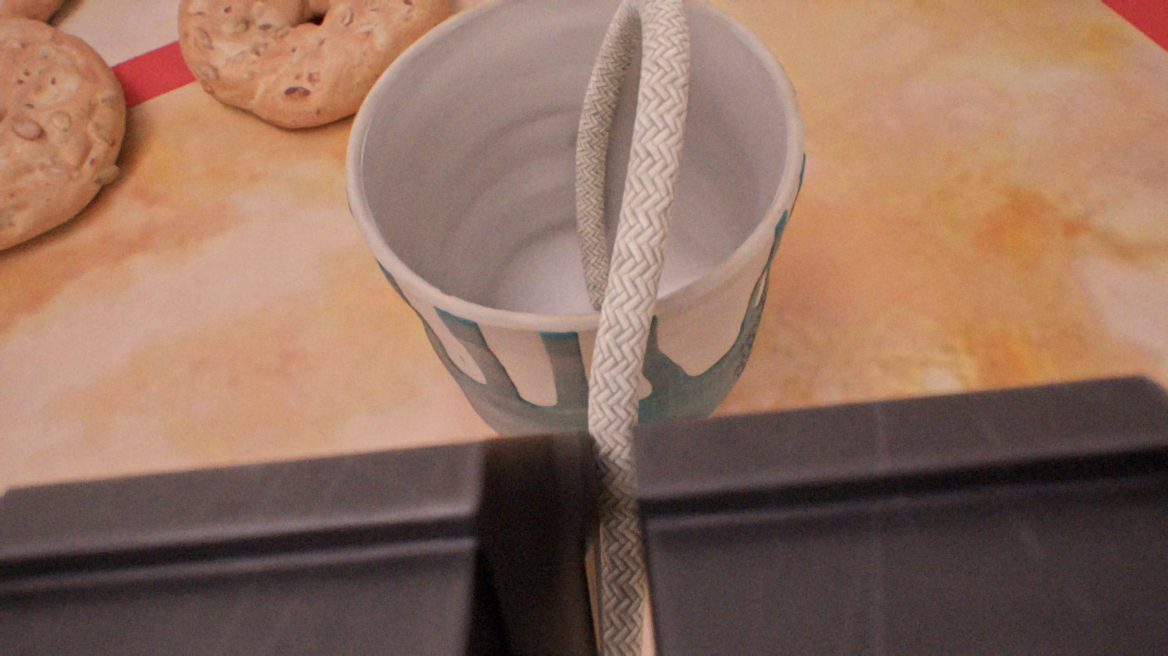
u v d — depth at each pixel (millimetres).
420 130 177
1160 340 231
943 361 234
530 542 56
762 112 164
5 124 271
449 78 178
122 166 299
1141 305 236
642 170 115
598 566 117
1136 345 231
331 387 247
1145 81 275
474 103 186
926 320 240
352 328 257
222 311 264
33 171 269
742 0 311
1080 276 243
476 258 214
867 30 298
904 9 302
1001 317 239
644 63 123
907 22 298
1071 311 237
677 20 126
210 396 250
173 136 304
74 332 266
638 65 185
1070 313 237
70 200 277
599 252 222
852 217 260
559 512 76
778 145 158
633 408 121
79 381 256
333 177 287
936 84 283
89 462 243
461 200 199
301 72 281
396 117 170
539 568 59
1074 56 283
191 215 285
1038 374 229
